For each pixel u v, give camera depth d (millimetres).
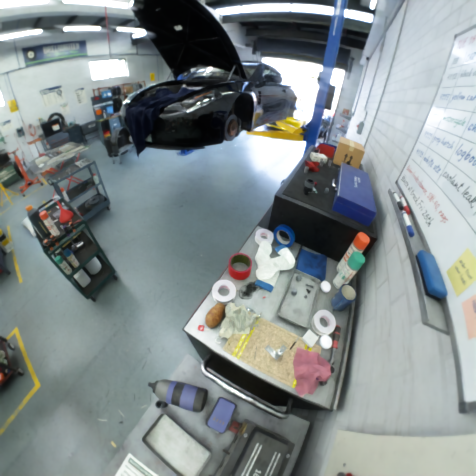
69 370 1073
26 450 470
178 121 1624
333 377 514
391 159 852
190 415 517
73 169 1977
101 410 939
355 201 757
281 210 916
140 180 3442
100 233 2310
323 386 494
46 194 2973
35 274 1643
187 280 1958
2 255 1695
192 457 407
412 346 308
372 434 243
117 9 1706
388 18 1269
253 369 537
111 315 1540
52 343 1180
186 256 2191
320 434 446
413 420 193
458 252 254
